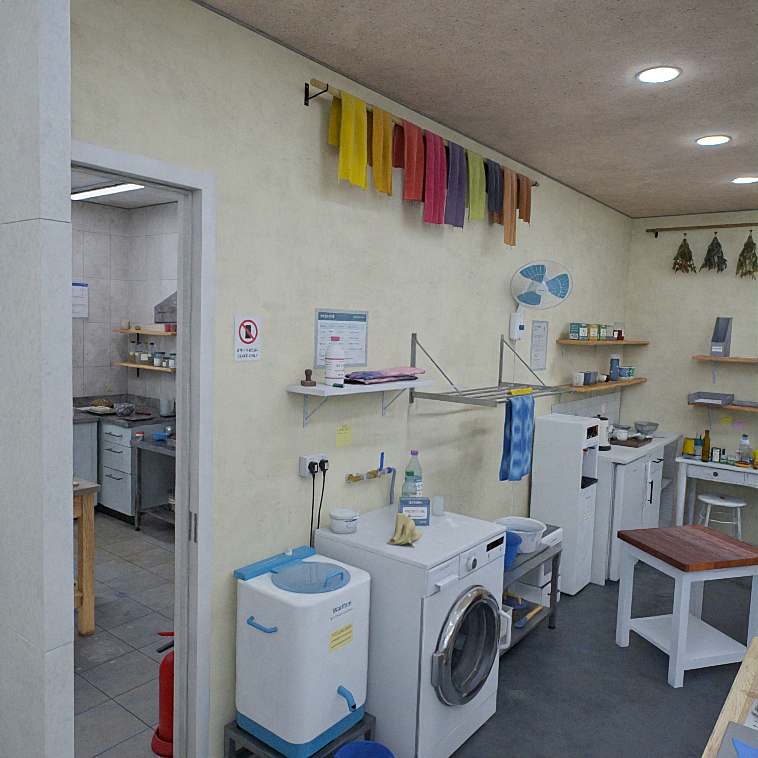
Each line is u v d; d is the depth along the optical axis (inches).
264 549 94.25
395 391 116.90
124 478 199.13
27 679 33.59
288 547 98.18
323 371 101.26
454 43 87.44
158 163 75.46
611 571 166.66
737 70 93.00
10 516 33.92
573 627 143.07
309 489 100.87
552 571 141.31
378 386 99.98
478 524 106.85
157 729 99.84
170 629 135.61
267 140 88.57
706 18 78.06
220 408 85.85
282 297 93.11
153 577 162.21
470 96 107.34
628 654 131.94
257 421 91.20
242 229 86.38
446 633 91.98
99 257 226.20
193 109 78.95
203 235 81.20
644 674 124.43
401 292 115.95
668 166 147.67
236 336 86.88
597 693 117.32
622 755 100.38
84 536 129.38
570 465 157.70
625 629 134.81
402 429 119.60
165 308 188.01
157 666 121.13
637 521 176.94
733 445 199.73
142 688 113.80
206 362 83.11
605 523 165.88
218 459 86.26
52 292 31.22
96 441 206.17
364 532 100.69
